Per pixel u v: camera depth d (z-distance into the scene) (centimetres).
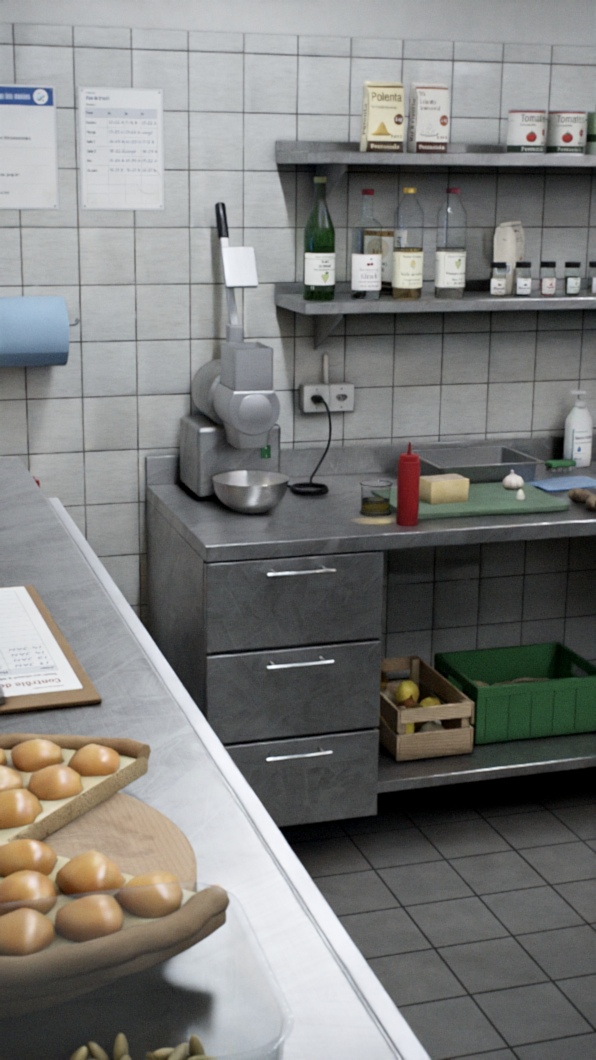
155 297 386.9
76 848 81.2
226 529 349.2
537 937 338.4
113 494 396.1
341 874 367.7
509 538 357.0
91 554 151.4
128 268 382.9
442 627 436.6
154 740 101.3
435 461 418.3
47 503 172.4
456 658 415.3
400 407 415.7
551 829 393.8
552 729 396.3
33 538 156.1
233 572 337.7
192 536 346.3
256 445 364.6
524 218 413.5
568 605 448.2
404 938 337.1
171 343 391.1
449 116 399.7
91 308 382.4
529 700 392.1
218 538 340.6
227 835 87.0
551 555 442.2
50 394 384.5
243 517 361.5
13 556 148.7
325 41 384.6
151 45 371.4
